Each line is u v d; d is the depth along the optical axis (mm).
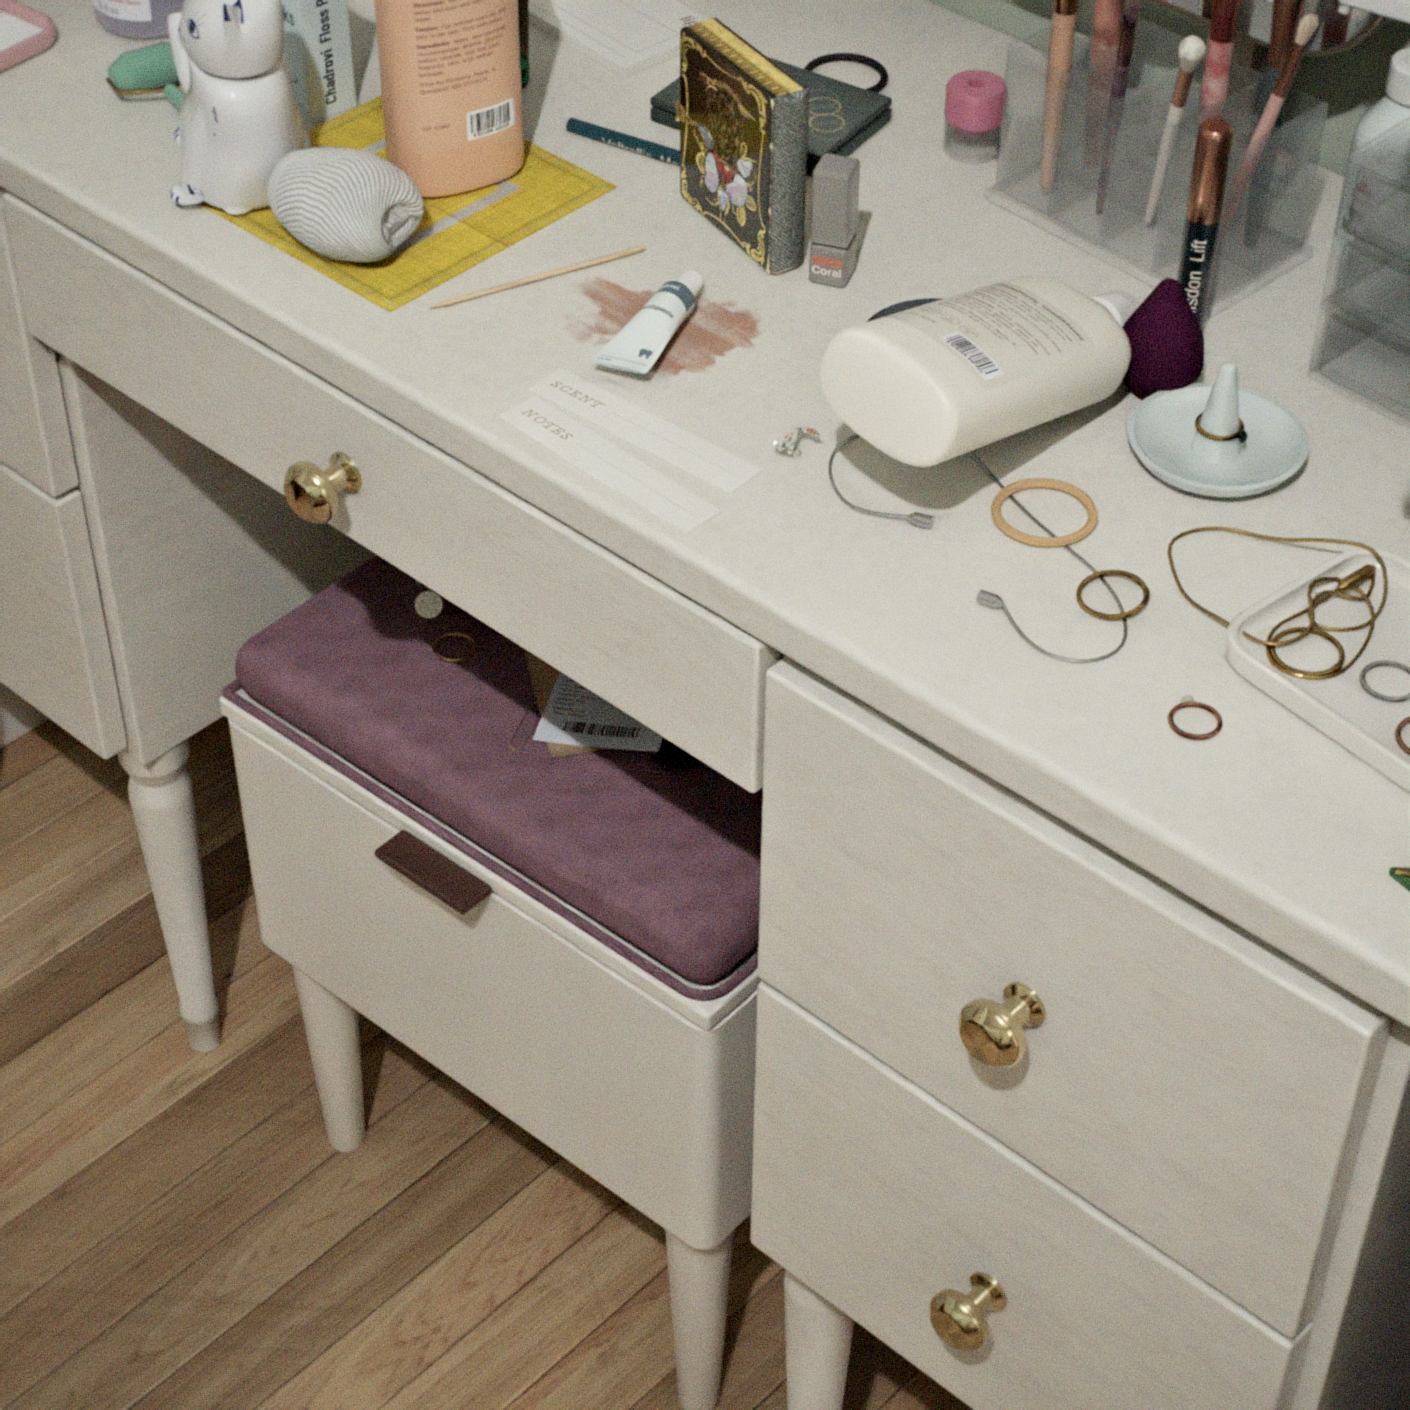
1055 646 1115
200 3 1276
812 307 1299
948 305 1162
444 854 1513
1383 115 1278
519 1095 1602
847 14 1516
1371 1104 1060
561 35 1488
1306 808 1045
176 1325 1759
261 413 1348
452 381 1252
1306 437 1202
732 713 1194
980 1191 1248
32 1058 1926
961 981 1175
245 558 1693
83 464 1559
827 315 1294
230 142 1314
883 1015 1231
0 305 1486
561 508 1207
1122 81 1275
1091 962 1105
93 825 2101
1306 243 1344
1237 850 1028
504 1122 1887
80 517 1583
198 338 1354
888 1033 1235
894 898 1179
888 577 1148
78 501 1576
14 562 1644
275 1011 1961
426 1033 1642
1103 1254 1204
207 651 1707
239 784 1638
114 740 1695
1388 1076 1045
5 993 1971
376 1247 1807
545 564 1238
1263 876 1018
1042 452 1214
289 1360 1741
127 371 1423
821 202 1282
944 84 1458
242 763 1620
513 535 1245
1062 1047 1148
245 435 1370
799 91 1260
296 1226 1819
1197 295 1257
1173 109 1256
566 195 1370
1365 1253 1120
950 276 1320
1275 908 1011
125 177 1382
